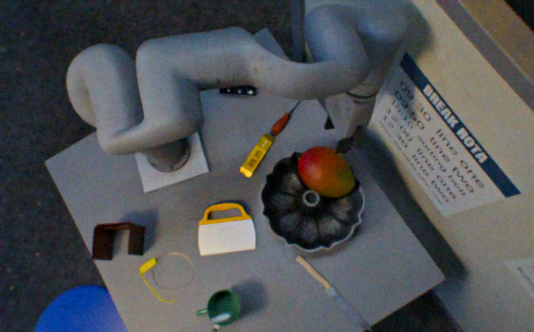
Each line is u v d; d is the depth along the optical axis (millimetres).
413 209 1337
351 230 1105
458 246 1172
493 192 830
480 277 1163
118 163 1314
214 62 644
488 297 1200
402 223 1188
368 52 706
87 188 1307
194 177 1274
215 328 1174
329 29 671
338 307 1158
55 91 2216
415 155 1066
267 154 1271
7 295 2010
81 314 1495
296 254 1199
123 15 2273
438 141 909
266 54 641
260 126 1293
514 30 579
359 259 1179
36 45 2284
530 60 568
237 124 1302
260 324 1169
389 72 933
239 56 648
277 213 1222
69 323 1492
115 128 696
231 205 1228
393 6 771
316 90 661
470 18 594
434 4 665
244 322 1175
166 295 1212
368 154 1434
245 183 1259
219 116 1314
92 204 1294
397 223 1190
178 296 1208
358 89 772
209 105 1325
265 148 1262
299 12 1206
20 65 2267
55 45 2274
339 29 667
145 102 645
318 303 1165
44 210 2082
